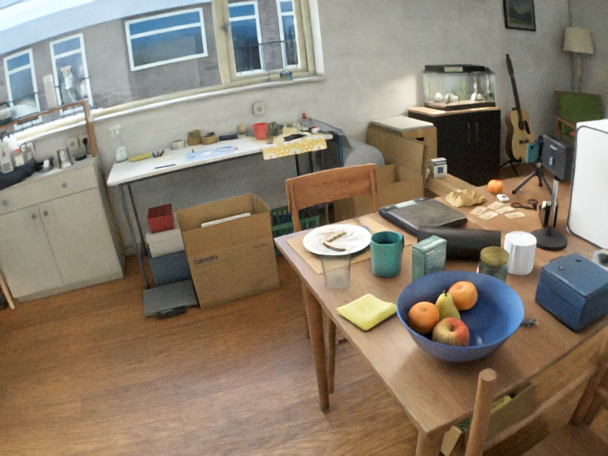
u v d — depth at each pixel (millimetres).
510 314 743
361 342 847
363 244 1198
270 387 1741
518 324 672
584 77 3901
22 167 2284
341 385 1712
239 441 1470
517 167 4077
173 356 1973
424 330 755
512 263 986
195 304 2369
